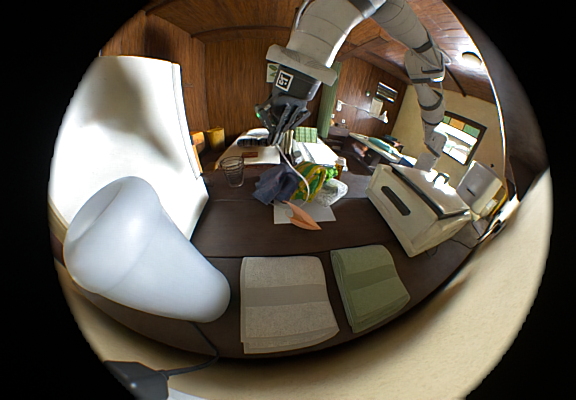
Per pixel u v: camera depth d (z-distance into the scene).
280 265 0.209
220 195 0.366
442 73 0.119
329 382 0.064
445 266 0.247
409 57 0.147
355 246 0.294
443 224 0.186
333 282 0.225
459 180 1.639
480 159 1.093
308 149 2.206
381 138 3.427
